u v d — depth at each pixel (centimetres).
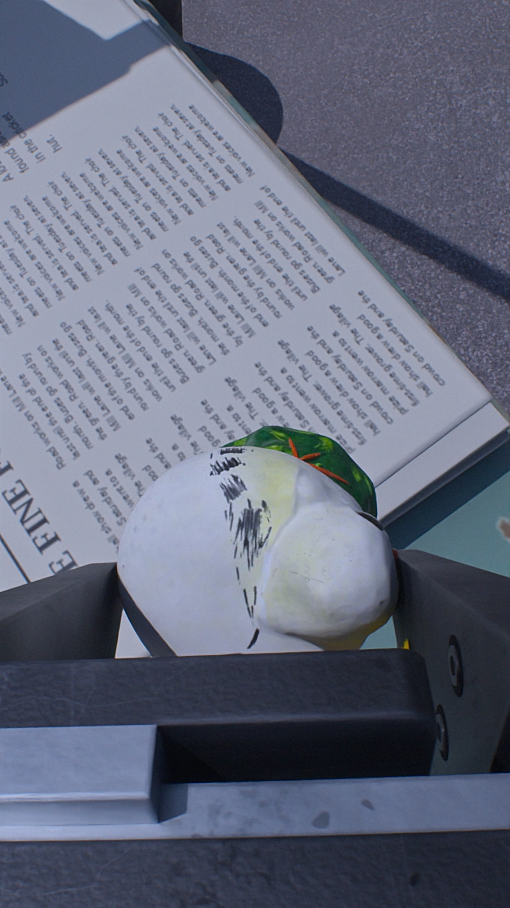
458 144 132.5
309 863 5.9
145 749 6.3
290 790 6.5
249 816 6.3
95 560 33.6
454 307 123.1
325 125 135.0
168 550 15.4
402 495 33.9
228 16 143.7
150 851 6.1
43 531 34.1
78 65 42.0
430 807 6.3
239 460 15.6
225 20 143.4
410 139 133.3
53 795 6.1
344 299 36.9
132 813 6.2
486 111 134.4
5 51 42.6
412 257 126.2
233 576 15.0
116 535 33.9
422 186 130.3
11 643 10.4
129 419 35.5
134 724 6.5
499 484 36.4
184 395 35.8
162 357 36.4
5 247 38.7
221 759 6.9
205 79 41.9
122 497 34.4
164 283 37.6
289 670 6.8
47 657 11.9
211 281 37.5
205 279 37.5
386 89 136.8
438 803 6.3
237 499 15.1
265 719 6.4
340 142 133.7
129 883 5.9
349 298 36.9
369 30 141.1
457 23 140.8
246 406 35.5
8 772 6.2
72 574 15.1
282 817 6.3
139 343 36.6
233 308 37.0
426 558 14.9
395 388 35.4
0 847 6.2
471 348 120.8
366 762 6.9
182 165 39.7
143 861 6.0
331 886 5.8
